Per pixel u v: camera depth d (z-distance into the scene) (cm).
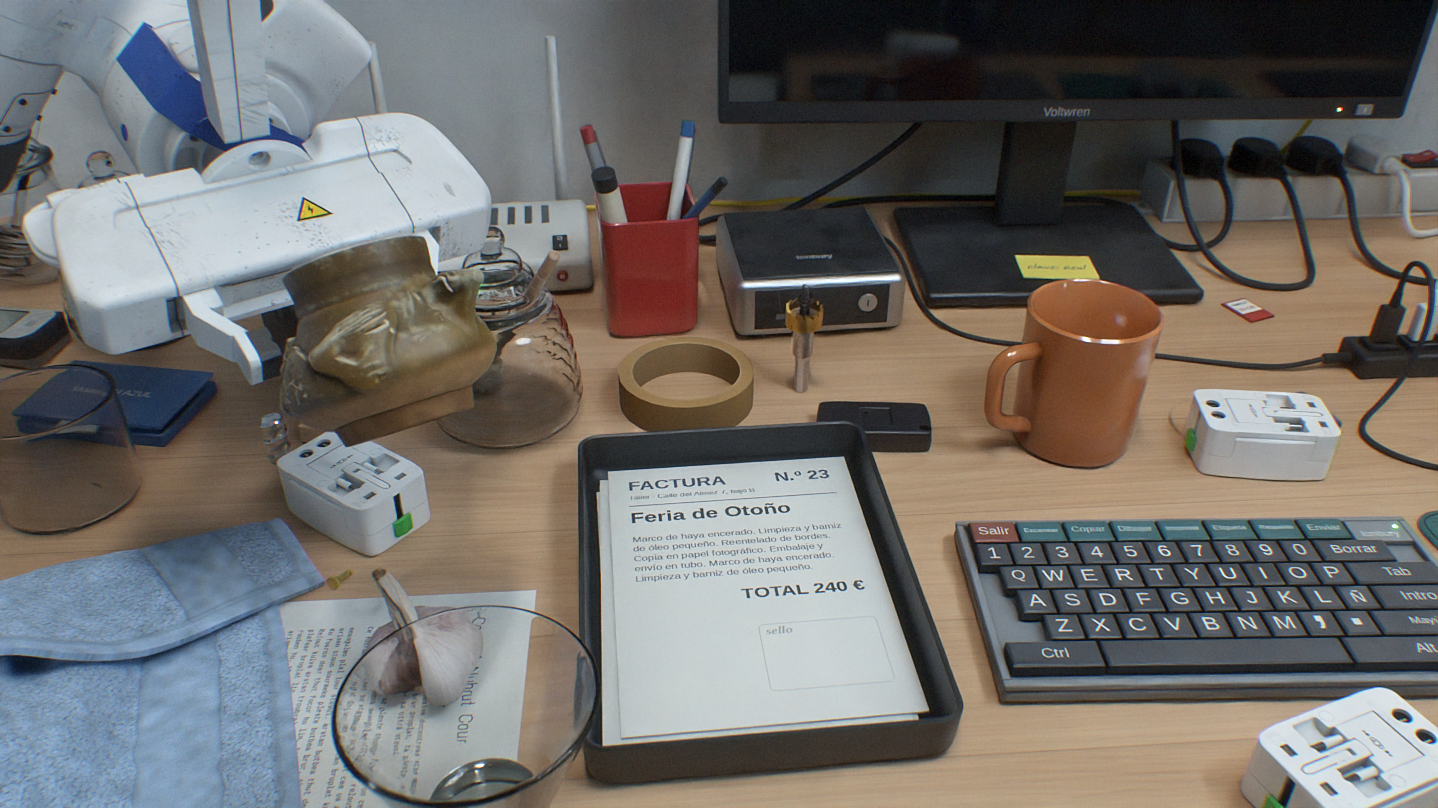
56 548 66.8
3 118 57.3
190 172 55.8
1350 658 57.9
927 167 109.3
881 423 75.4
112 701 55.4
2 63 55.1
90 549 66.8
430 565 65.8
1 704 50.8
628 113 104.2
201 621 59.7
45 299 91.7
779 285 84.6
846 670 58.3
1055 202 99.5
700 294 93.2
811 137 106.8
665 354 82.1
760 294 84.5
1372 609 61.0
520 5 98.3
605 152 106.0
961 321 89.8
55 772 49.9
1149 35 87.2
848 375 83.1
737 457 73.2
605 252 83.2
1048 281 92.3
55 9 54.9
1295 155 104.9
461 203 59.2
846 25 85.8
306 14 57.3
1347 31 87.7
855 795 53.0
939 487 72.2
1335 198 105.1
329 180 58.2
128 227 53.1
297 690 57.9
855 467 72.7
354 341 48.1
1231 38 87.6
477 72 101.1
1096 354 69.0
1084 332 76.7
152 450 74.9
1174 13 86.4
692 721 55.5
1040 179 98.3
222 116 55.2
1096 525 66.4
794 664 58.6
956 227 100.6
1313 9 86.7
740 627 60.8
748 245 88.9
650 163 106.9
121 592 60.0
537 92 102.5
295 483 67.2
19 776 48.9
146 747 54.3
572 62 101.3
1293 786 52.1
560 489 71.8
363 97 101.5
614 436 71.5
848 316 86.5
